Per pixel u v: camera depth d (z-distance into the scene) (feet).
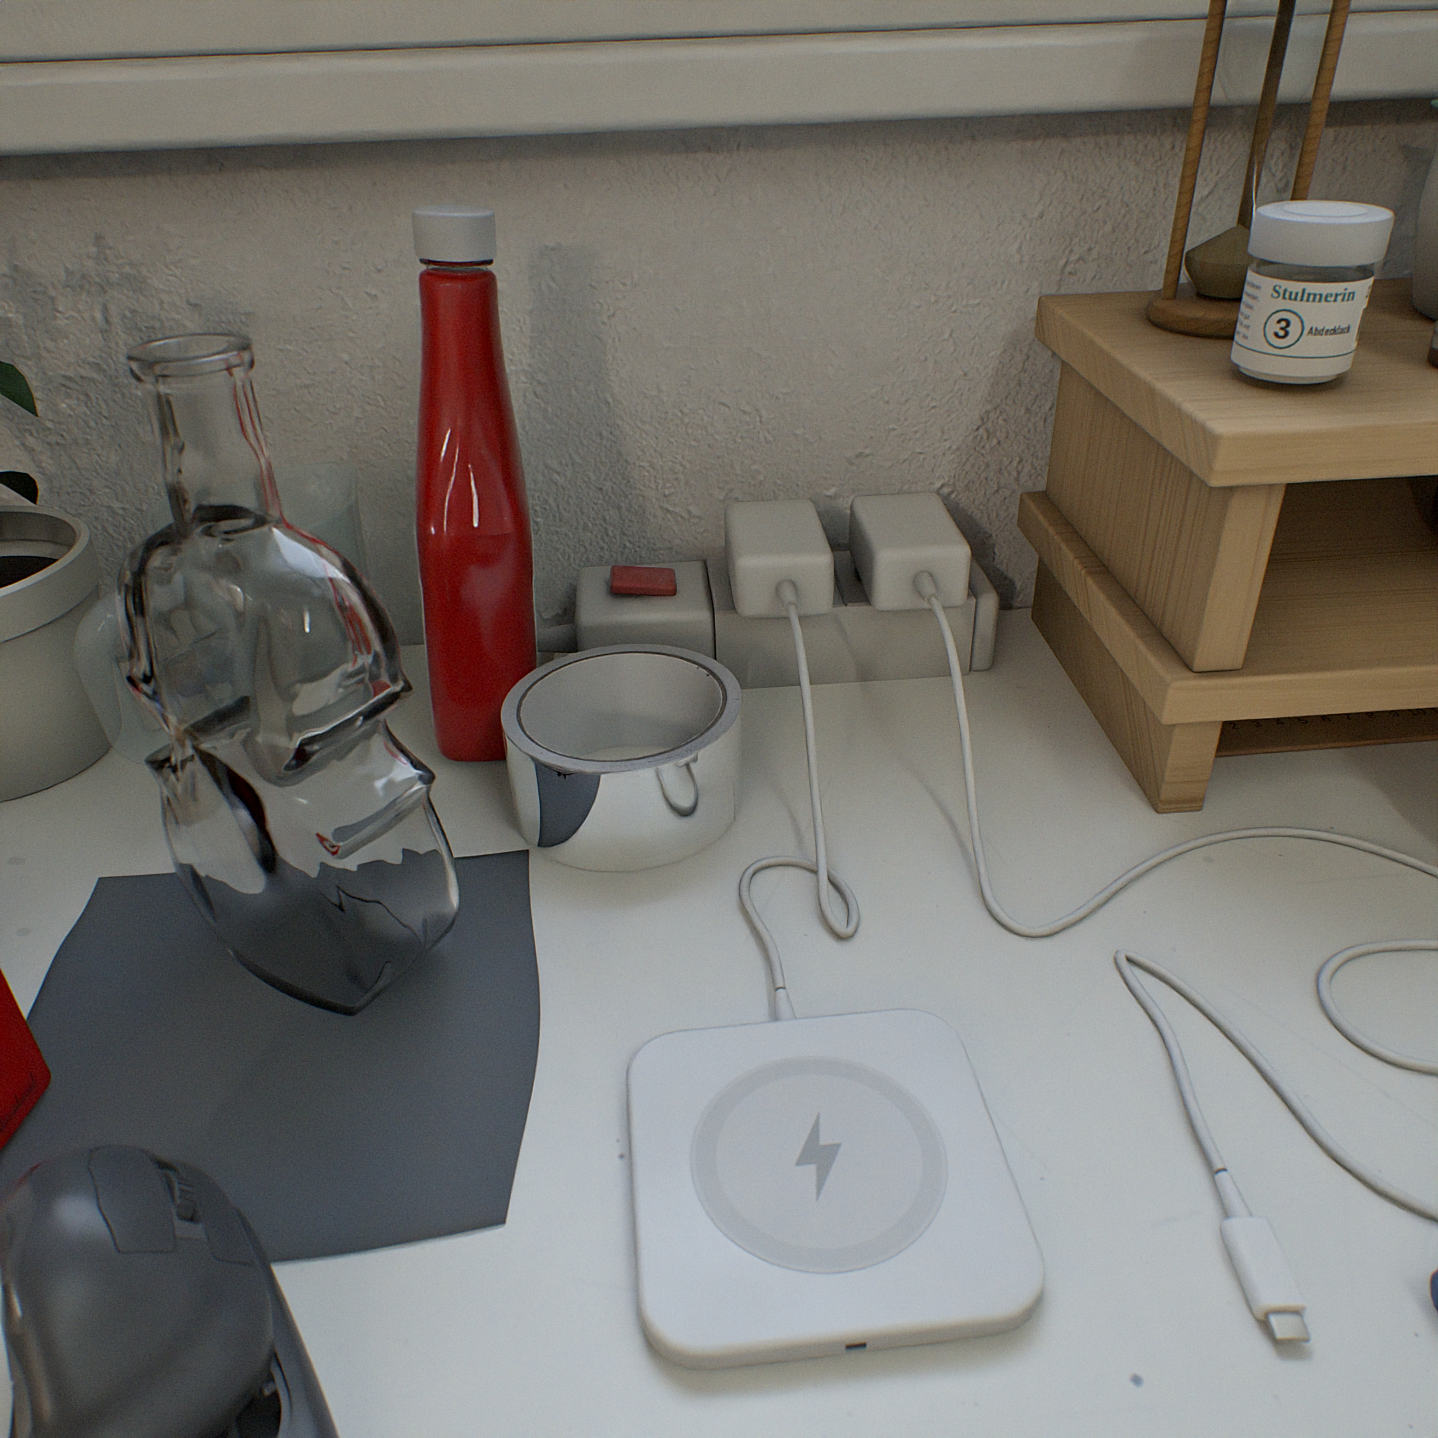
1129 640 1.453
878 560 1.618
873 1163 1.029
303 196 1.600
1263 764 1.572
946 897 1.367
